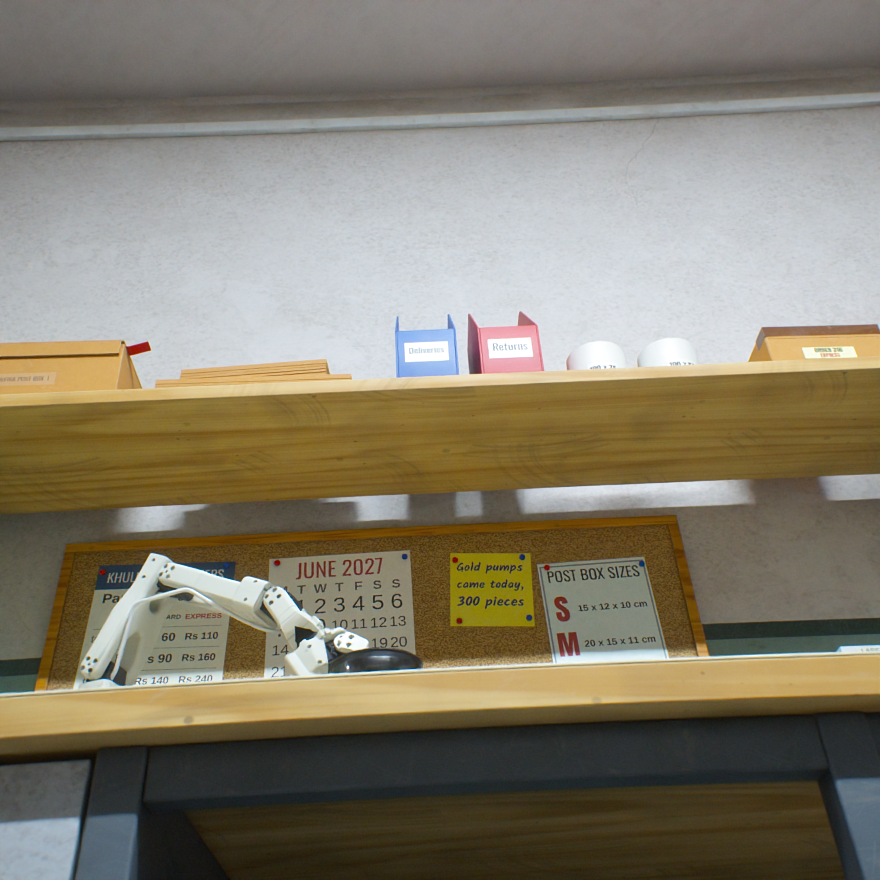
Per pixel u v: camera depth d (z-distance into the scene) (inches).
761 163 81.29
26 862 27.26
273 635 56.55
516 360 53.83
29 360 56.17
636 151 82.53
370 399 52.78
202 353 69.95
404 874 42.41
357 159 82.50
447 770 28.57
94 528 61.50
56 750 29.10
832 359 53.00
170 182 81.02
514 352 54.17
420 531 60.28
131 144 83.97
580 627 56.54
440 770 28.57
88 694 28.88
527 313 71.80
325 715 28.36
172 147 83.69
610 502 62.02
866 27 85.64
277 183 80.81
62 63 84.89
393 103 86.97
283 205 79.20
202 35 83.28
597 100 86.74
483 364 53.70
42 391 54.83
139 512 62.13
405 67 86.33
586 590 57.93
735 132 83.73
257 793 28.33
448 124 84.58
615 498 62.20
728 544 60.13
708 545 60.11
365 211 78.65
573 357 57.63
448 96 87.46
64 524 61.71
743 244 75.69
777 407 54.93
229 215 78.57
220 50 84.40
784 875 45.00
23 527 61.64
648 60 86.92
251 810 34.55
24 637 57.26
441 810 35.63
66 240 77.04
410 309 72.21
